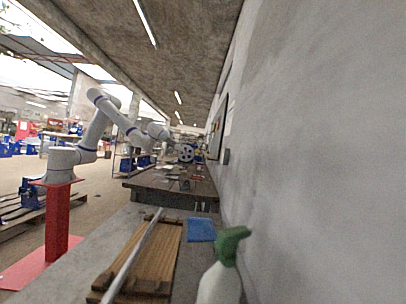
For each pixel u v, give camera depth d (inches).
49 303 7.86
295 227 8.08
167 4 48.26
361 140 5.16
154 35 66.44
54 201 29.61
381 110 4.53
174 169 58.25
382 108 4.50
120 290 9.51
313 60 8.60
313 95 8.38
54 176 28.72
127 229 18.36
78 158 34.18
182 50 77.06
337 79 6.64
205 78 109.95
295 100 10.32
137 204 26.58
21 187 42.38
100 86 302.15
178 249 16.63
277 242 9.45
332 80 6.96
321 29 8.00
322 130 7.37
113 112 31.00
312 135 8.12
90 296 8.80
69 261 11.35
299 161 8.99
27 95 273.35
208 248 17.77
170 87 139.46
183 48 75.09
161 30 62.53
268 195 12.26
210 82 116.06
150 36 64.59
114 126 494.11
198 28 58.99
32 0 42.47
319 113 7.74
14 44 162.80
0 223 32.02
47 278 9.36
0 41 156.15
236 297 8.20
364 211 4.60
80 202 60.64
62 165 29.96
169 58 86.94
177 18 54.57
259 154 15.91
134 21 57.94
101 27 62.71
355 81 5.65
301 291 6.41
